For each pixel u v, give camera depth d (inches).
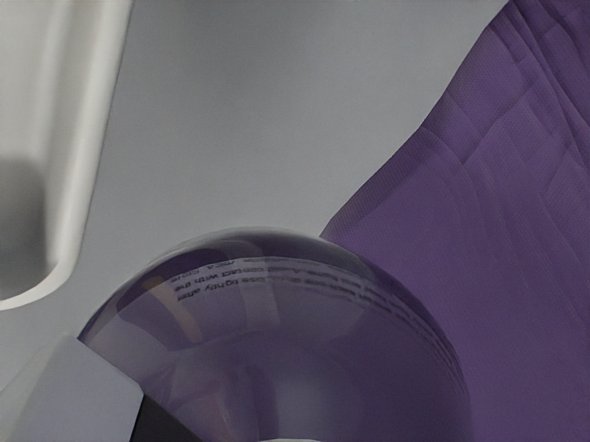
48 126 15.39
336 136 14.89
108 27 13.37
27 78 14.79
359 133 14.40
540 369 7.38
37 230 16.64
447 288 7.89
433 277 7.97
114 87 14.25
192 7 18.73
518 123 7.37
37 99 15.11
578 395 7.20
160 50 19.98
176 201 19.58
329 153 15.06
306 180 15.62
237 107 17.40
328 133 15.07
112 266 22.47
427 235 8.07
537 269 7.43
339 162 14.85
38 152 15.76
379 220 8.37
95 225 23.27
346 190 14.72
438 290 7.92
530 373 7.42
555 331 7.34
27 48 14.43
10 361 29.36
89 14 13.46
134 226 21.36
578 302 7.18
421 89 13.21
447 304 7.86
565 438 7.20
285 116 16.08
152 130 20.42
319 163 15.30
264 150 16.68
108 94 14.16
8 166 15.82
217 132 18.06
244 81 17.17
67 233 15.77
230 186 17.71
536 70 7.18
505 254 7.63
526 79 7.25
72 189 15.19
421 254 8.07
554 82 7.08
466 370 7.66
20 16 14.03
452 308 7.83
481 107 7.64
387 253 8.26
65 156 14.93
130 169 21.44
